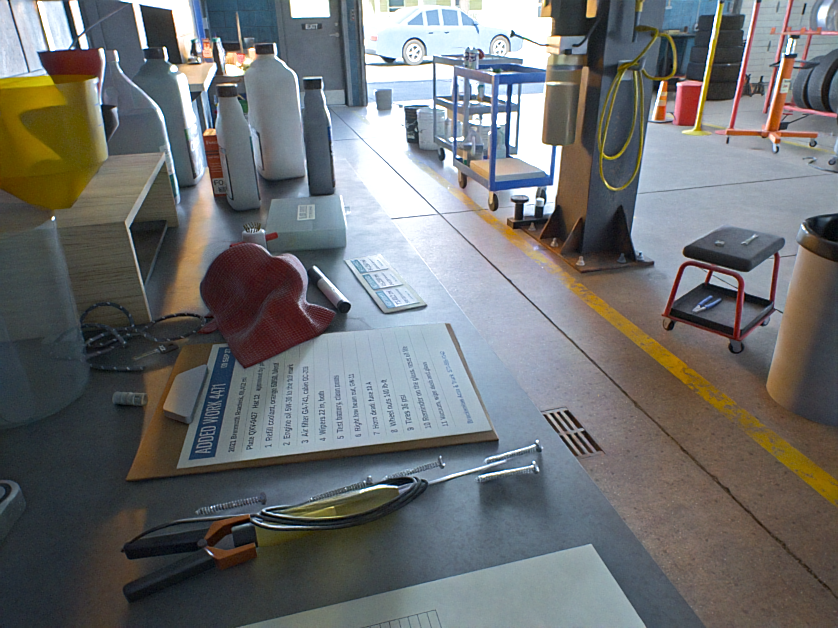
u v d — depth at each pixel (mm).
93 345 693
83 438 544
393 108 8784
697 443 1857
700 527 1555
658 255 3288
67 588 400
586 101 3022
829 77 6626
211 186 1363
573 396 2098
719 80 8619
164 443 531
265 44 1329
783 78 5550
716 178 4757
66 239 681
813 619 1315
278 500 469
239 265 715
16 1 1090
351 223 1096
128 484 489
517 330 2544
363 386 603
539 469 494
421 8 15870
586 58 2916
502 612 377
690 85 6704
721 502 1632
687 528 1553
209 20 8096
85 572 411
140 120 1107
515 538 430
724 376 2192
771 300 2478
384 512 442
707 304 2529
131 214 726
